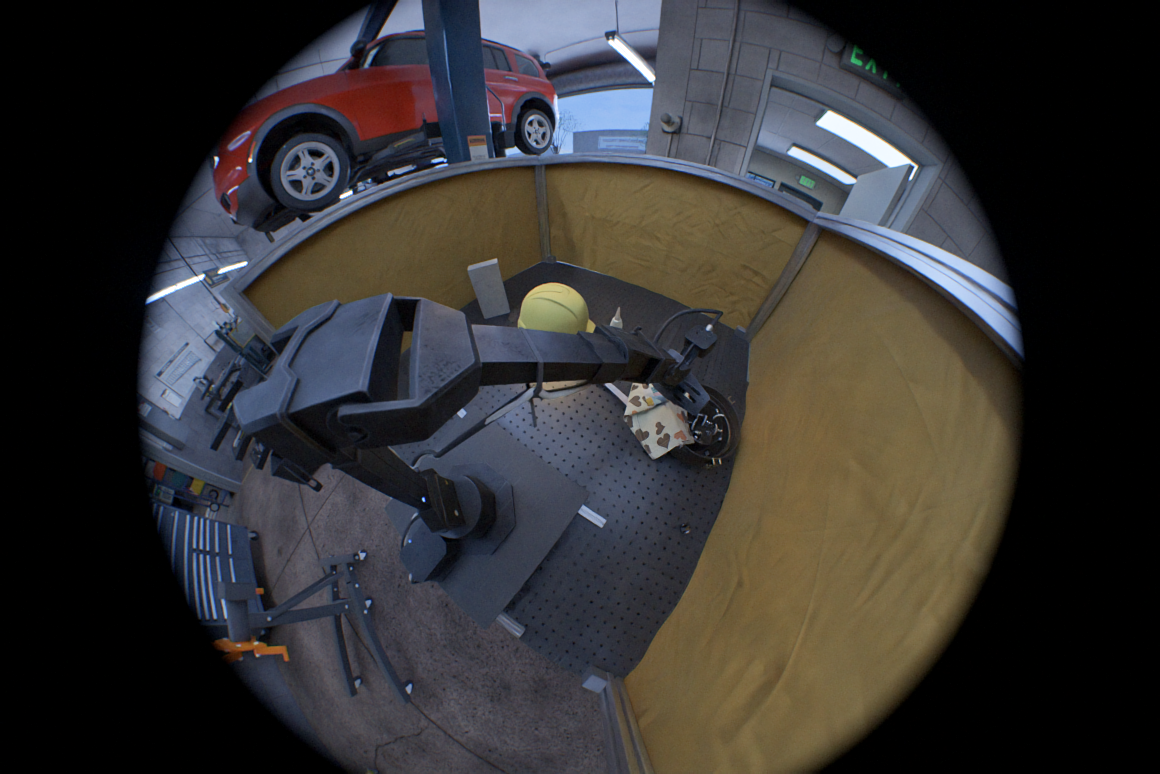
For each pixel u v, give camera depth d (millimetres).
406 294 578
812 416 248
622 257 858
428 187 404
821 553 115
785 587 130
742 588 191
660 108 504
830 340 248
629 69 1225
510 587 298
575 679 532
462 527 292
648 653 227
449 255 636
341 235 279
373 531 875
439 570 284
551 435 509
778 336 491
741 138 443
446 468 424
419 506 205
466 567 311
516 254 913
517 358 123
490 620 254
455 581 290
